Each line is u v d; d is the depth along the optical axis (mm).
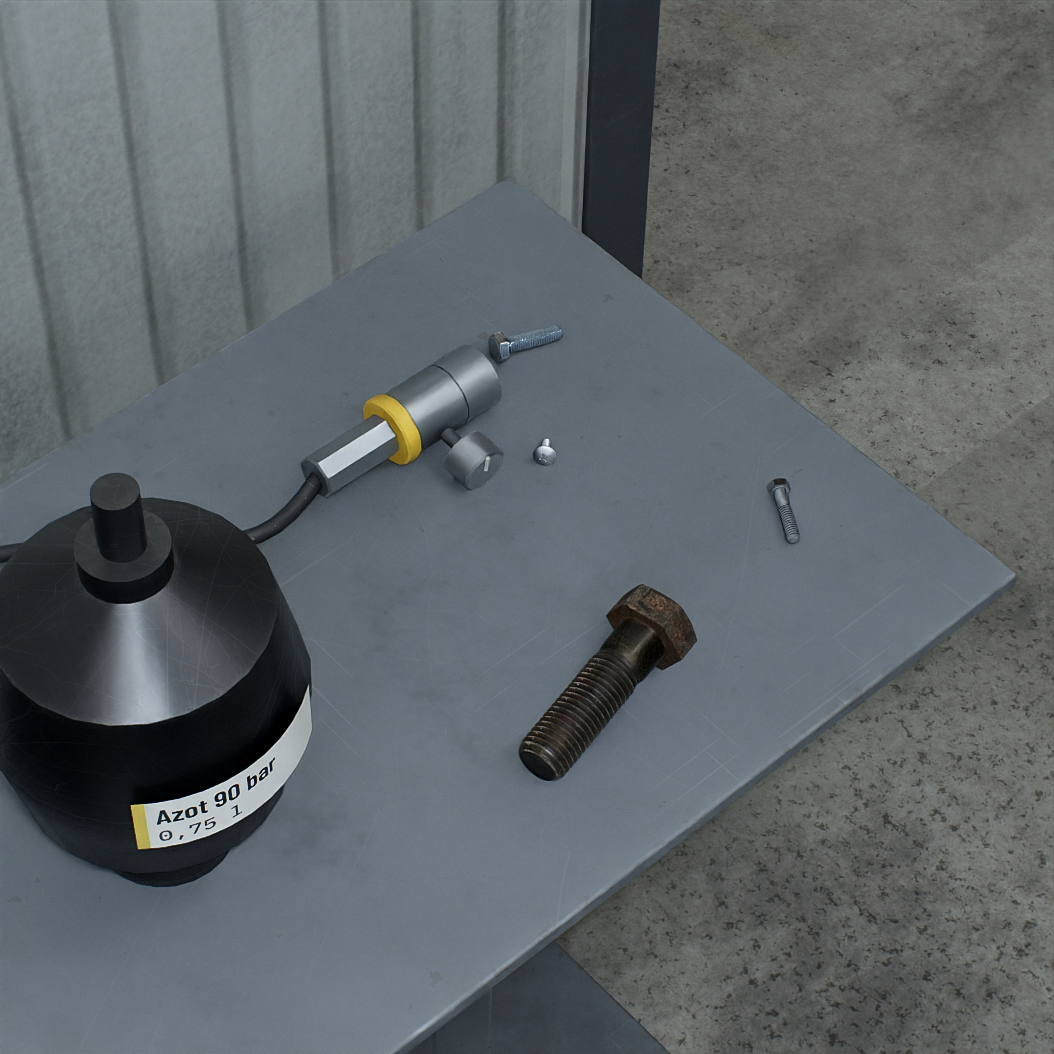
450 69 1522
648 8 1613
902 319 2464
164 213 1427
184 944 1117
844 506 1273
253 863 1143
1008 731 2174
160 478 1278
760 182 2576
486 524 1263
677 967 2031
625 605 1189
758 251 2517
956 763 2153
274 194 1481
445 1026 1433
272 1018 1096
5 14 1263
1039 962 2039
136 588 1003
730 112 2638
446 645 1218
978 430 2379
